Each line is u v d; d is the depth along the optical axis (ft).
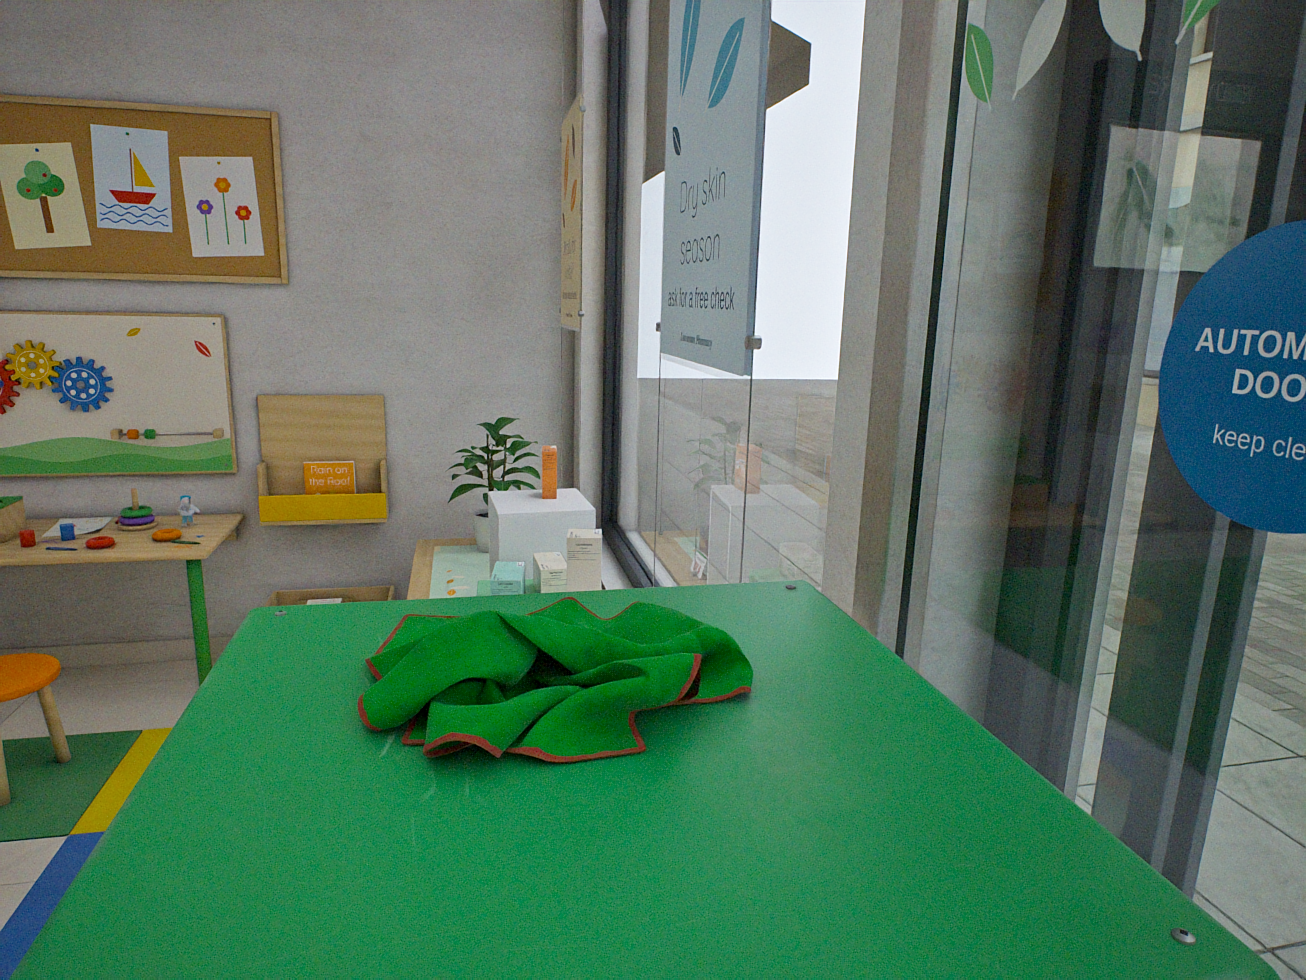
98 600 9.105
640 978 0.900
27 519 8.719
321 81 8.474
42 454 8.599
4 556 7.520
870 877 1.071
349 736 1.374
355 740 1.362
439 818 1.166
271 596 9.203
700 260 3.657
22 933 5.323
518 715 1.326
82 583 9.029
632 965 0.918
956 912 1.012
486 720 1.289
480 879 1.046
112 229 8.314
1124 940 0.972
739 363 3.177
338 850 1.092
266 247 8.669
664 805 1.213
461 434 9.596
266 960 0.907
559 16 8.840
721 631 1.599
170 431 8.829
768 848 1.123
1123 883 1.070
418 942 0.940
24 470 8.593
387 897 1.009
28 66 7.881
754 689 1.586
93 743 7.586
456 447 9.616
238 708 1.453
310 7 8.304
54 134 8.020
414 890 1.023
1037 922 0.998
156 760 1.288
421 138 8.806
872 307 2.646
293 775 1.258
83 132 8.072
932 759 1.356
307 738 1.363
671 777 1.285
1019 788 1.280
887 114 2.521
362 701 1.397
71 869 5.933
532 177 9.144
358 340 9.116
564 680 1.501
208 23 8.137
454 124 8.847
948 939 0.968
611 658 1.517
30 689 6.627
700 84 3.592
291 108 8.468
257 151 8.451
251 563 9.387
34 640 9.046
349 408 9.210
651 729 1.427
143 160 8.238
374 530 9.617
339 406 9.182
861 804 1.228
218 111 8.276
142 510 8.465
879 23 2.553
